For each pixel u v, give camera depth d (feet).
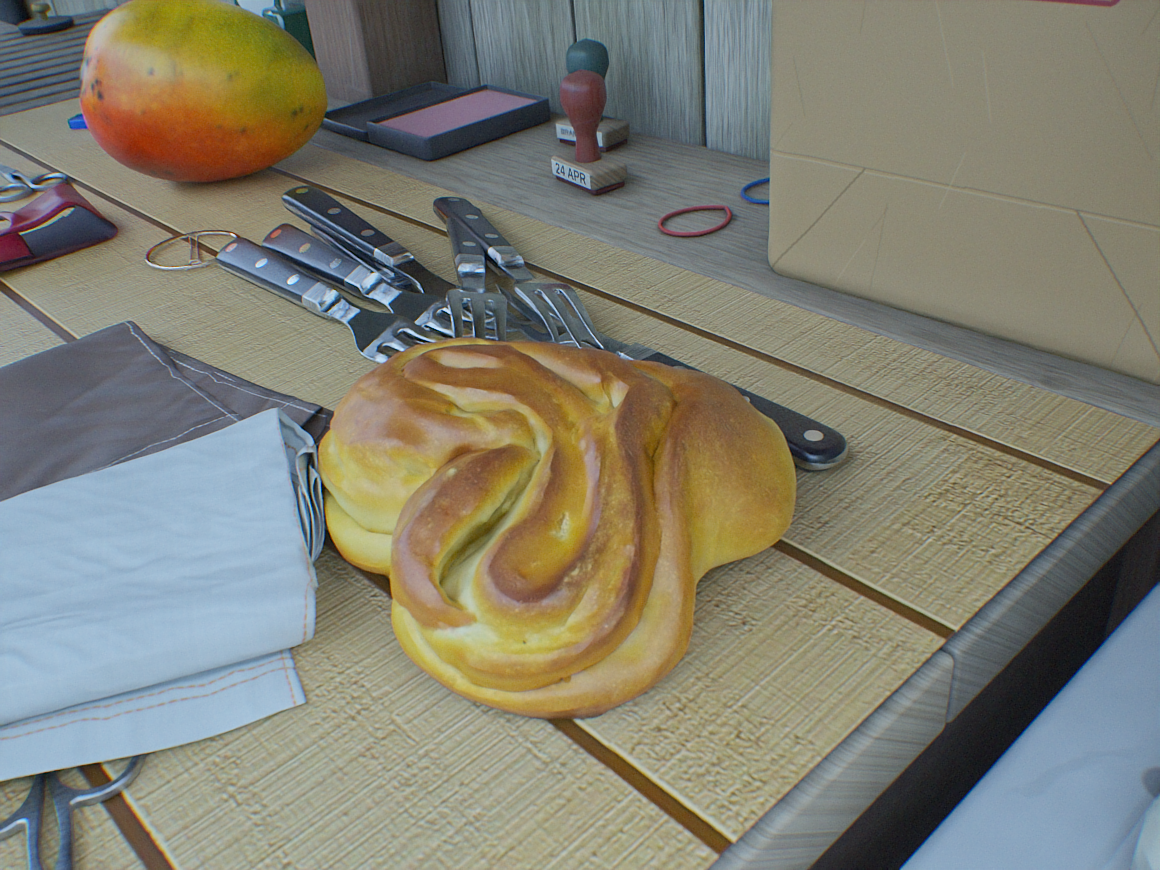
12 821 0.897
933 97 1.405
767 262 1.768
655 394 1.087
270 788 0.922
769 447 1.085
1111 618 1.524
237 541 1.117
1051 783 0.986
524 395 1.090
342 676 1.029
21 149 2.666
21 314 1.812
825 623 1.038
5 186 2.382
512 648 0.919
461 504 0.981
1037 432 1.281
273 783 0.926
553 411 1.083
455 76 2.856
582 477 1.014
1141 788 0.974
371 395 1.137
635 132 2.412
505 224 1.983
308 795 0.912
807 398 1.387
